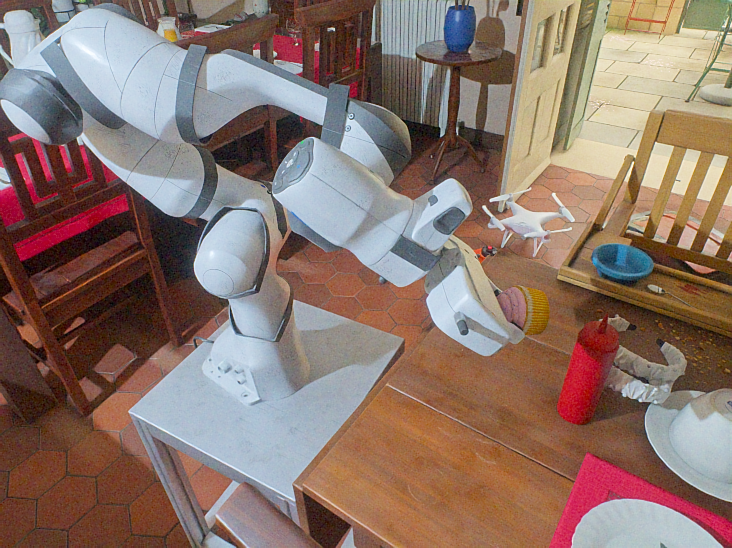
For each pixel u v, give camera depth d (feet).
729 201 9.164
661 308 3.275
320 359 3.588
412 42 10.497
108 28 1.920
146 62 1.903
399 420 2.710
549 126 9.849
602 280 3.410
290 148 7.752
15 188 4.287
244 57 1.992
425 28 10.181
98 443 5.516
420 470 2.480
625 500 2.263
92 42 1.906
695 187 4.100
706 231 4.219
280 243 2.815
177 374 3.509
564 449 2.552
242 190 2.762
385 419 2.717
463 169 10.432
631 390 2.541
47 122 2.109
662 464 2.475
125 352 6.578
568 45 9.039
